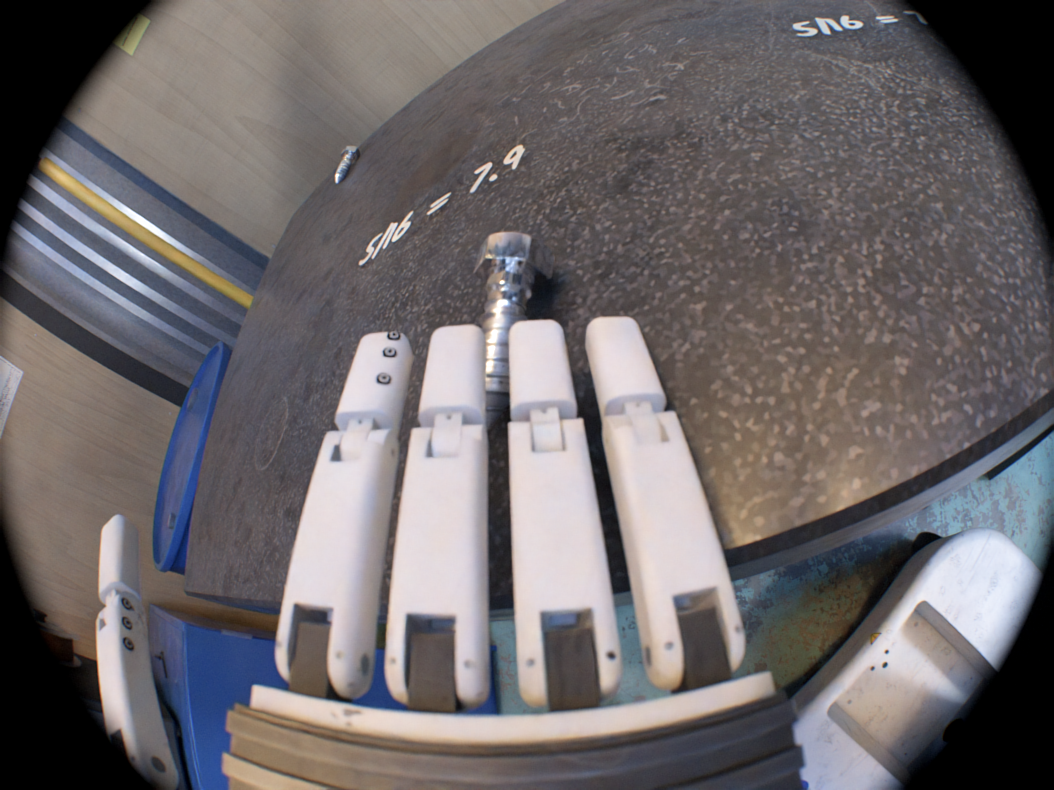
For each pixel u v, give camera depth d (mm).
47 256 600
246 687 478
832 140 101
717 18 172
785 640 687
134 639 55
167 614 535
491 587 113
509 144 223
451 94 369
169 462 901
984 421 53
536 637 54
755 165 117
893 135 86
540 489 73
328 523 68
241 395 344
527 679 50
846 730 317
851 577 658
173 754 314
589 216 153
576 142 183
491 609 114
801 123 111
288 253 468
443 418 90
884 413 71
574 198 164
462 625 56
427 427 93
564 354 101
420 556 64
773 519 79
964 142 65
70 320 707
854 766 263
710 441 95
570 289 143
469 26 431
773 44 136
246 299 613
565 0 402
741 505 85
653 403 92
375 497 75
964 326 62
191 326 1041
